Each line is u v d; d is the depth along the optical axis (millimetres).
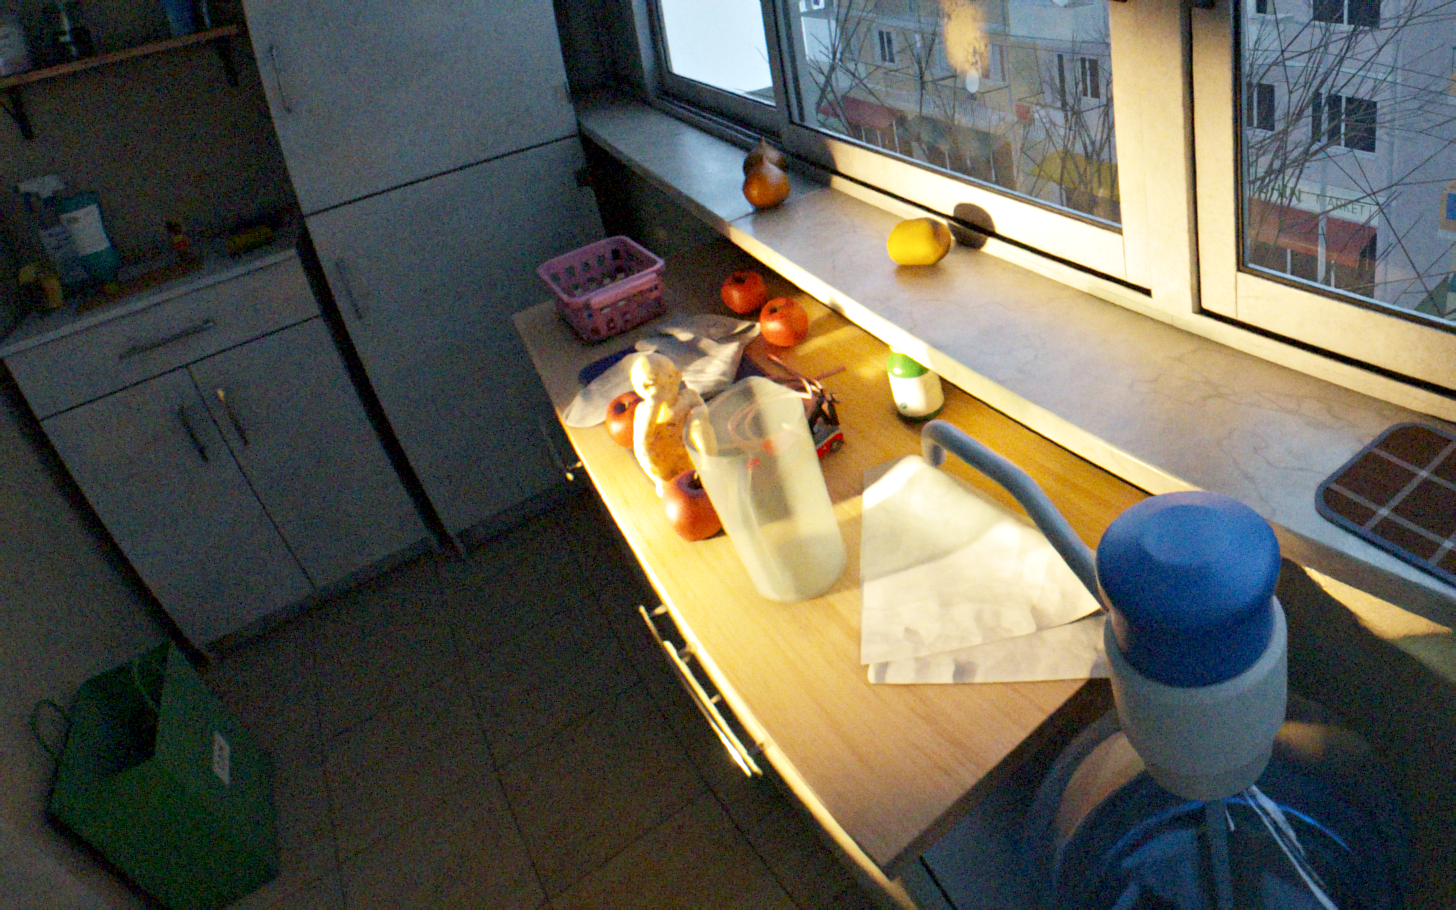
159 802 468
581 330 928
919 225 871
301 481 1046
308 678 922
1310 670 719
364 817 739
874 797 433
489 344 1379
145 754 558
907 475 732
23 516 523
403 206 1191
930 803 436
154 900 434
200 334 872
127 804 431
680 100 1572
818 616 576
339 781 773
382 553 1195
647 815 932
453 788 852
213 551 870
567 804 904
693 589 579
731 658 520
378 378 1161
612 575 1405
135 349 750
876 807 426
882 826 414
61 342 644
